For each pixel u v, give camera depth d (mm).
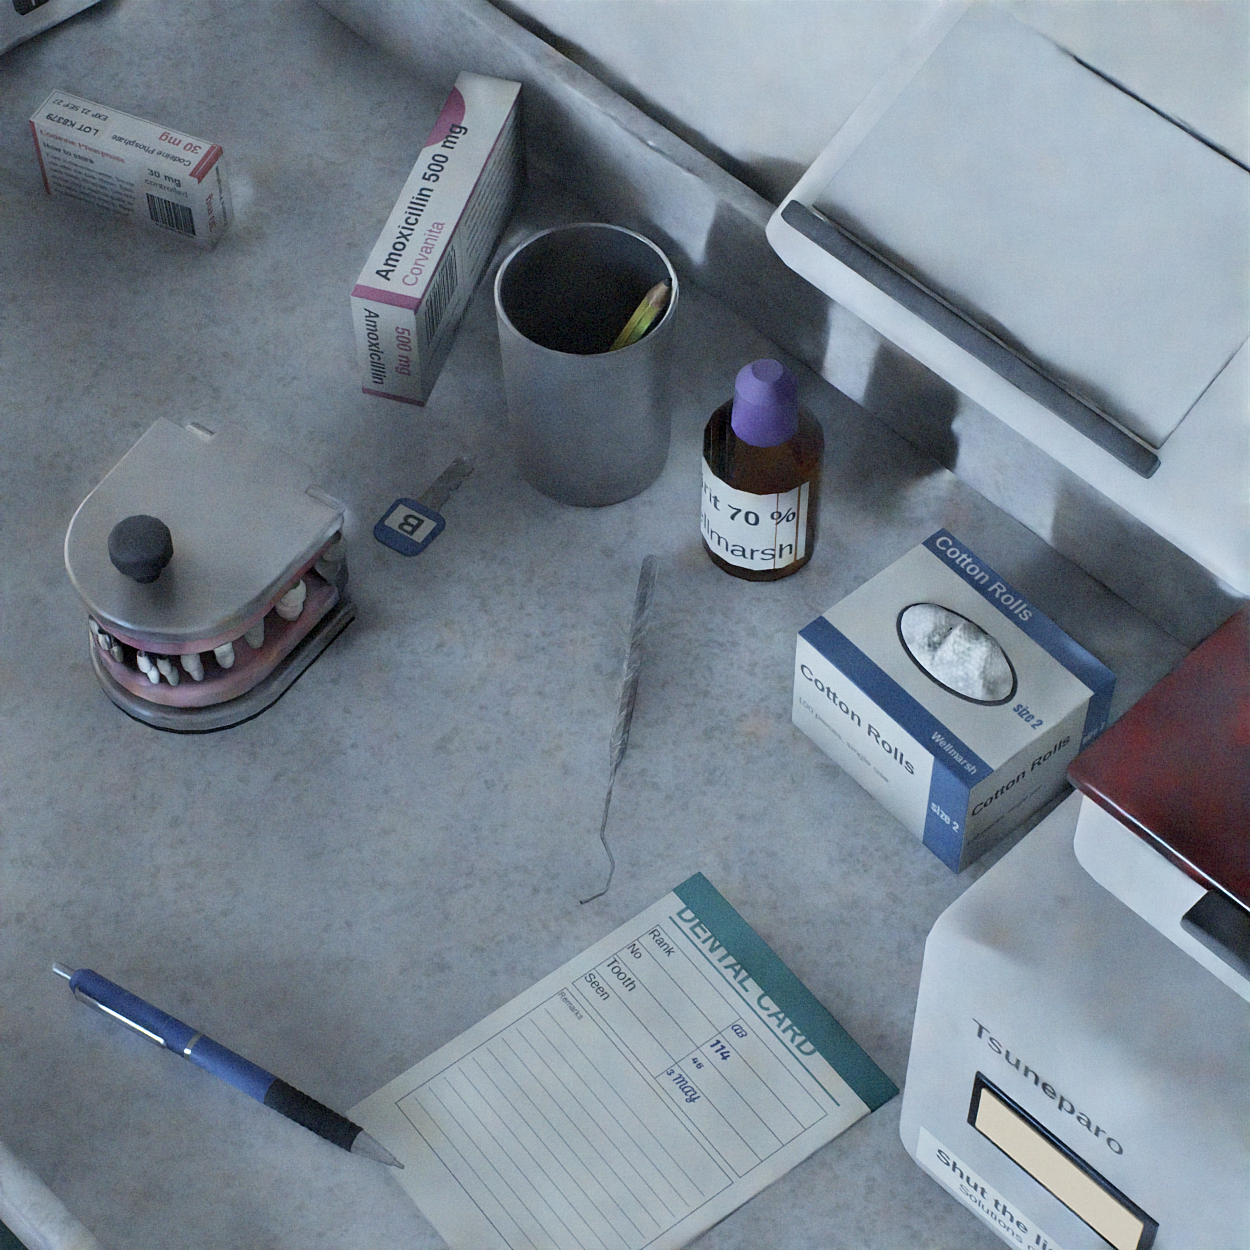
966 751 977
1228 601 1032
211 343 1159
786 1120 956
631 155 1152
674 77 1136
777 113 1098
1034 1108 841
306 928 1003
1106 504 1052
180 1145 955
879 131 921
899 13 1008
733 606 1081
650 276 1077
